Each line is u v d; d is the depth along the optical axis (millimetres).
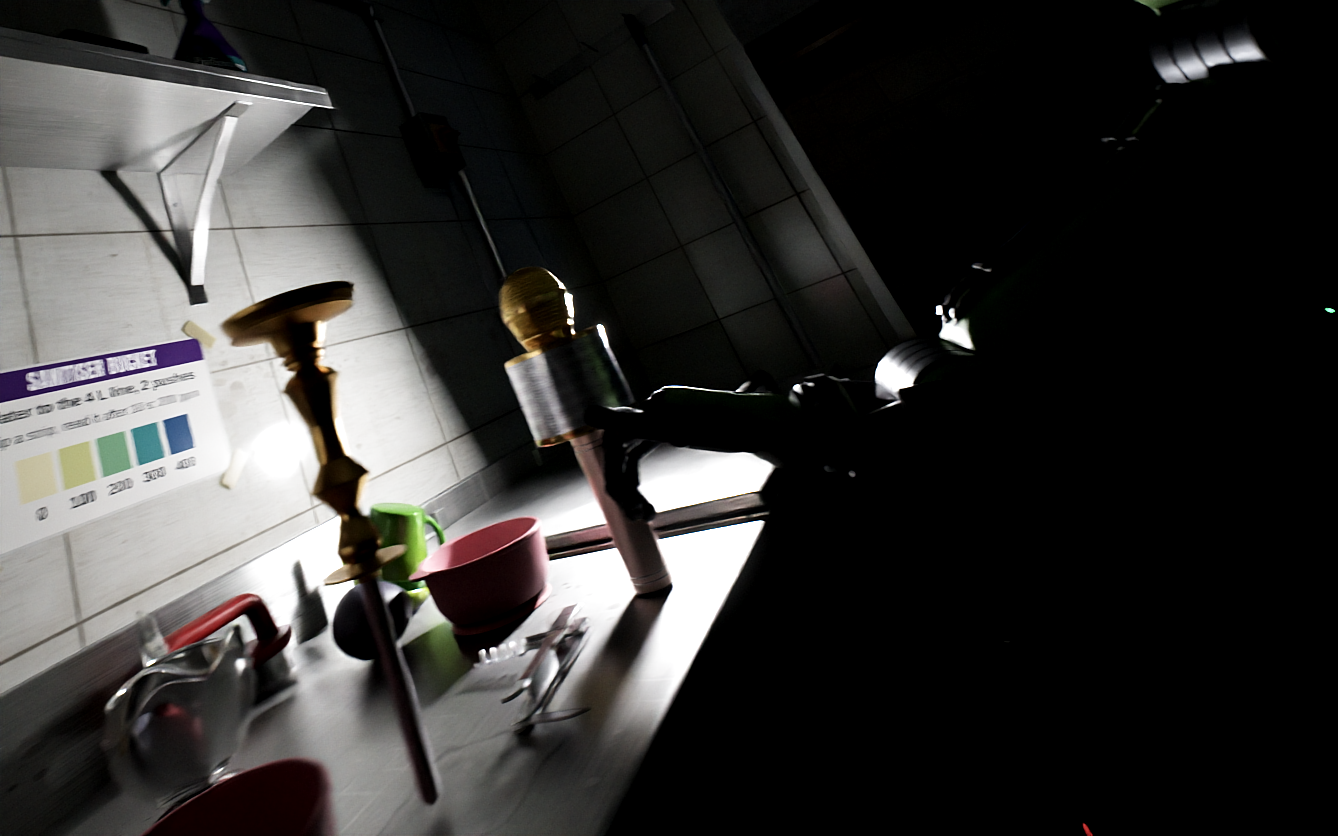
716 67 1693
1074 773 847
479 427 1183
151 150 874
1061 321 396
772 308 1595
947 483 1388
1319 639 1235
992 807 619
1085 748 1108
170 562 712
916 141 3405
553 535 710
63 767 562
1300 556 1224
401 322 1167
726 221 1666
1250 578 1273
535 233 1699
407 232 1305
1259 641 1284
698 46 1722
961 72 3307
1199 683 1105
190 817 328
